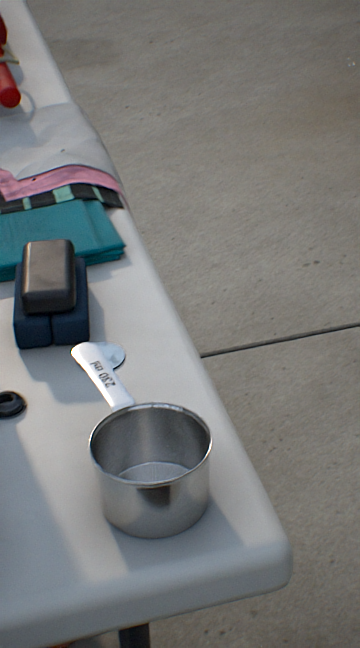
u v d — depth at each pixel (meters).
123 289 0.957
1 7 1.587
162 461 0.767
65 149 1.169
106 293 0.953
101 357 0.790
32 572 0.693
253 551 0.702
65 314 0.879
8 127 1.241
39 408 0.827
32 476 0.766
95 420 0.813
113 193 1.102
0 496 0.751
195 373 0.854
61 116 1.255
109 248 0.994
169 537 0.712
